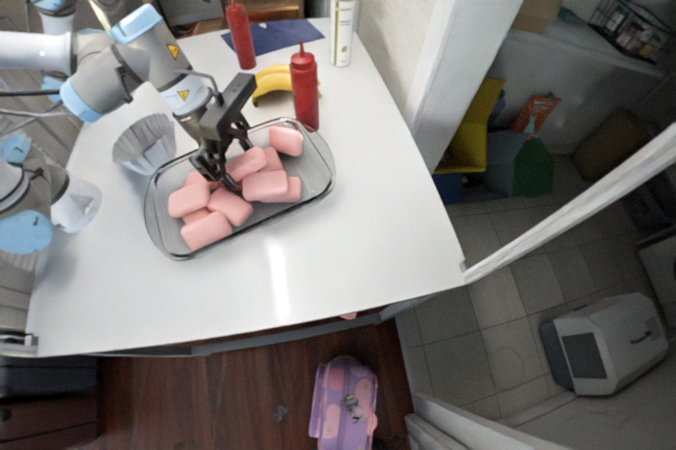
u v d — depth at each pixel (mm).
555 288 1317
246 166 455
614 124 1345
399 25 613
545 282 1331
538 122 1280
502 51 978
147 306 407
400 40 629
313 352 1164
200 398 1052
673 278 1165
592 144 1554
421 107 589
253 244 462
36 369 697
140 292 416
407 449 990
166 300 414
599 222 1526
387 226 486
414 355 1169
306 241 468
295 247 463
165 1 2189
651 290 1316
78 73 231
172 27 2340
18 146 301
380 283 441
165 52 263
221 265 444
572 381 967
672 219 1351
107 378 1045
